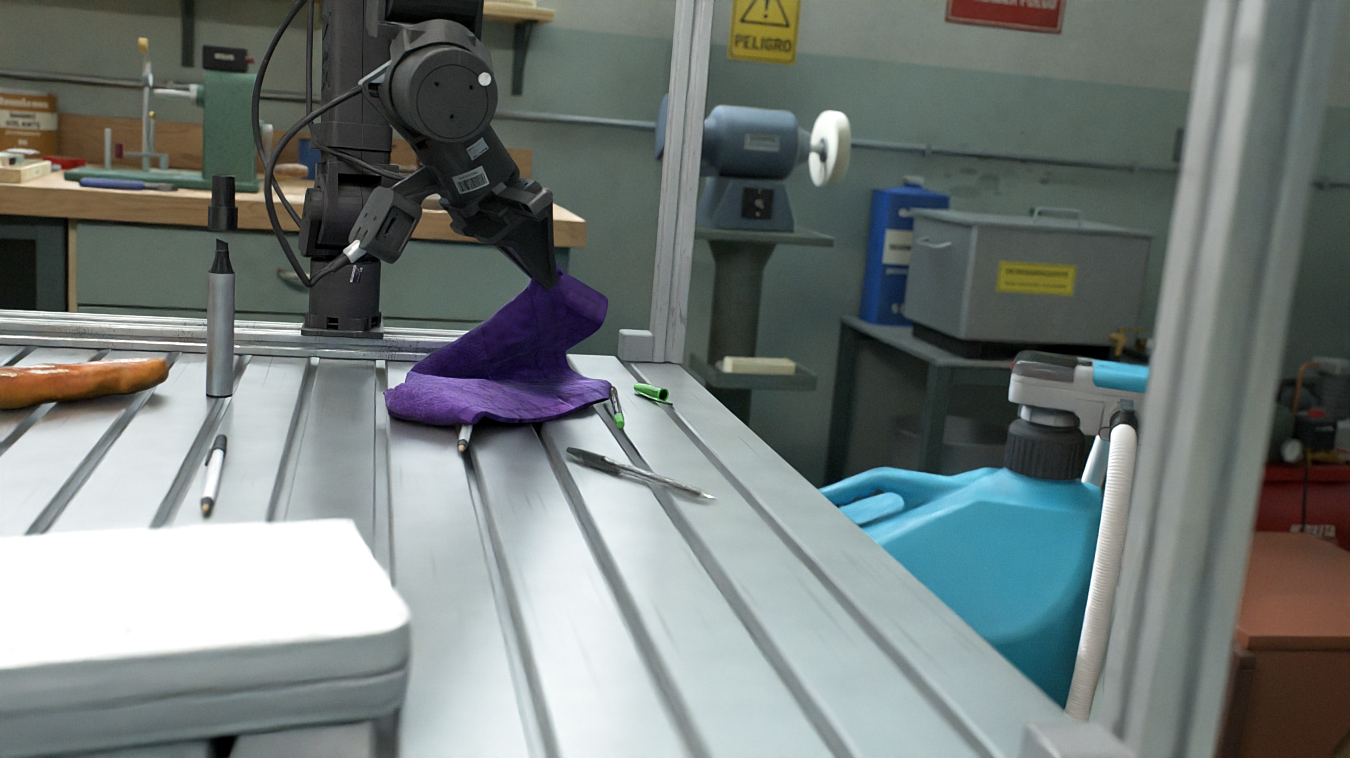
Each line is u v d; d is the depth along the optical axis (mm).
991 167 3101
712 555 714
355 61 1099
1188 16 3149
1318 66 417
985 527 1563
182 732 464
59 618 471
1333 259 3386
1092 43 3102
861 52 2967
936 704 562
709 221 2536
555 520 749
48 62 2567
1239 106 417
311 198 1104
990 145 3089
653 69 2859
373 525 715
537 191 953
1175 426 443
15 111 2427
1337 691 1858
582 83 2828
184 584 513
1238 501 443
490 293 2194
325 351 1144
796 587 673
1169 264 450
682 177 1230
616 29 2823
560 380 1073
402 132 916
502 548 696
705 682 550
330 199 1097
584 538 723
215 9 2621
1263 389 436
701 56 1205
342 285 1135
